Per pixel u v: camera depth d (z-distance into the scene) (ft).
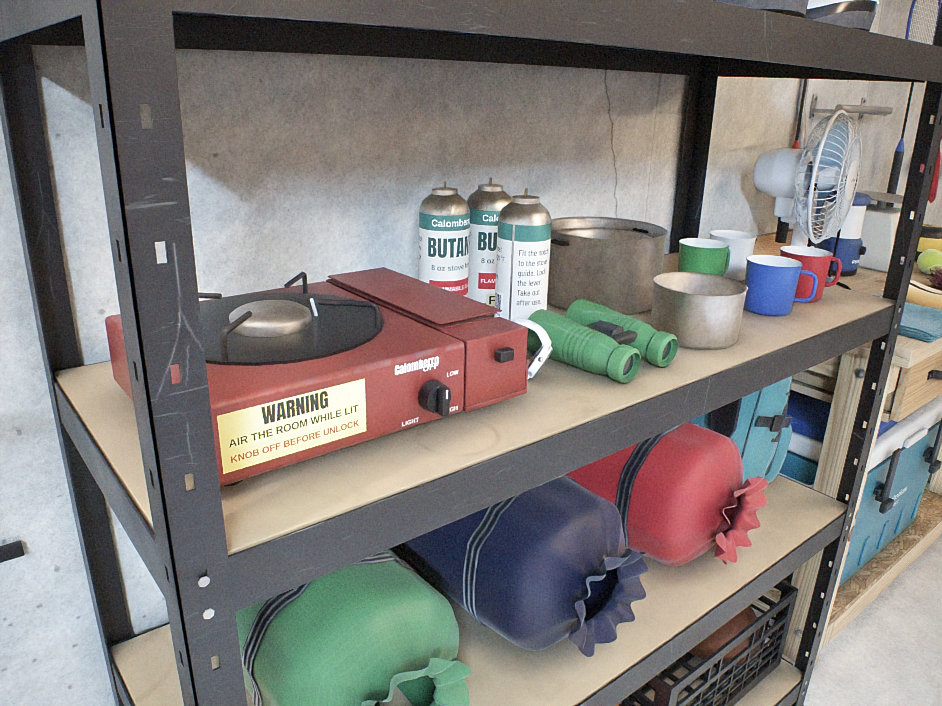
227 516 1.809
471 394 2.329
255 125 2.947
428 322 2.427
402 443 2.208
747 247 4.156
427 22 1.586
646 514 3.631
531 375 2.679
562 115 4.005
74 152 2.556
